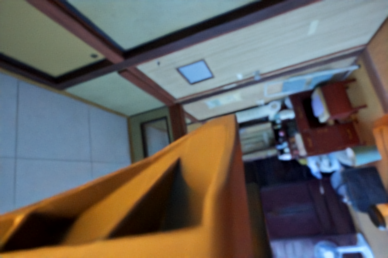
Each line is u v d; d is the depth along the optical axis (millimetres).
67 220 72
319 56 1968
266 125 3060
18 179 1306
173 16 1260
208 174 70
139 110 2449
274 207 3867
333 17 1461
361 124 2383
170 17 1263
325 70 2288
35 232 65
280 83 2415
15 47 1275
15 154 1326
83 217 73
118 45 1414
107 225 65
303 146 2583
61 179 1574
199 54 1602
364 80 2089
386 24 1598
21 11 1058
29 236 64
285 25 1453
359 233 3362
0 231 64
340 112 2215
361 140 2396
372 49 1839
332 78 2551
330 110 2246
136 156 2454
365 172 2303
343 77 2511
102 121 2152
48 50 1347
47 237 68
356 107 2186
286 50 1765
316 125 2898
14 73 1405
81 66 1561
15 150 1330
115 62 1488
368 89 2061
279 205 3849
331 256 3195
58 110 1697
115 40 1366
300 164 3877
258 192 121
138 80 1757
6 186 1238
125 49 1466
